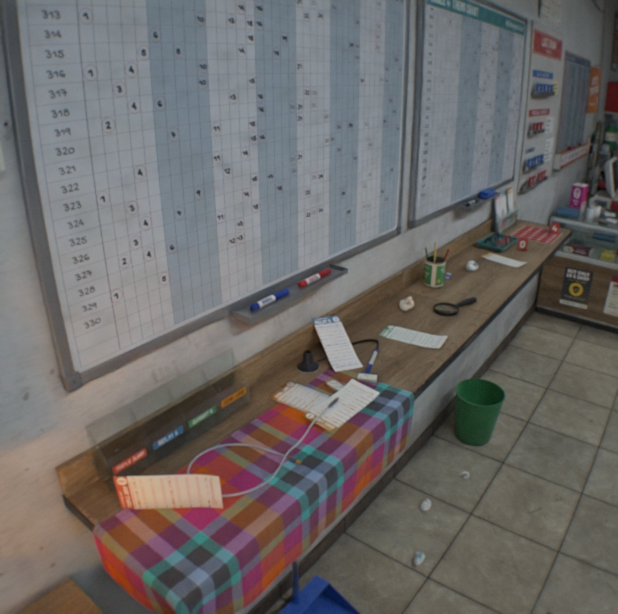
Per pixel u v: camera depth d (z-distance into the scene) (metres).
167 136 0.924
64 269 0.828
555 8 2.761
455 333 1.554
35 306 0.817
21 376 0.823
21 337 0.809
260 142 1.118
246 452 1.070
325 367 1.384
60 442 0.914
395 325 1.607
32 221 0.759
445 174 1.934
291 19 1.091
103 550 0.859
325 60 1.218
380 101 1.456
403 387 1.292
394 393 1.263
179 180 0.973
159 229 0.965
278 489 0.970
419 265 1.936
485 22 1.929
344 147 1.372
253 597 0.889
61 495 0.939
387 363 1.400
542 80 2.773
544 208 3.487
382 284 1.734
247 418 1.179
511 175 2.622
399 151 1.612
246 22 0.994
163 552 0.825
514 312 3.452
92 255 0.865
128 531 0.864
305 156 1.252
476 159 2.161
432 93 1.699
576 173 4.248
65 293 0.840
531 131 2.695
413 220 1.798
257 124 1.097
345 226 1.470
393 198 1.653
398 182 1.655
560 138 3.429
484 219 2.472
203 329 1.148
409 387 1.291
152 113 0.885
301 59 1.151
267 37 1.050
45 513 0.916
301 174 1.258
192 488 0.905
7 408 0.814
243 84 1.035
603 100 4.799
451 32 1.710
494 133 2.274
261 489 0.970
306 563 1.848
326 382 1.315
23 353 0.818
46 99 0.727
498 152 2.374
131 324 0.967
